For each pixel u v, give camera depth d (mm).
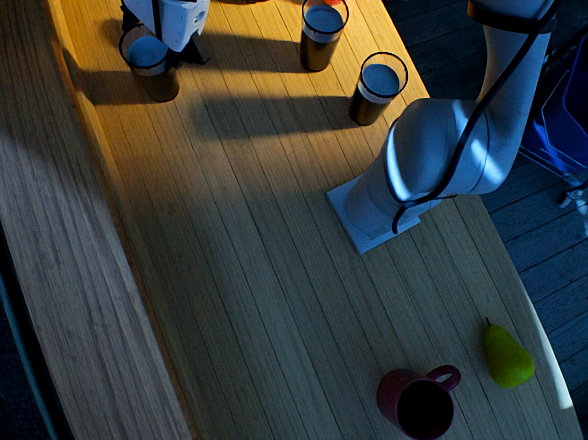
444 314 725
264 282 713
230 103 767
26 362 525
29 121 531
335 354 700
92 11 781
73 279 500
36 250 503
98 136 684
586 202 1757
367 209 618
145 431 476
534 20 336
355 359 701
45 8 564
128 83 760
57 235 508
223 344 690
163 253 710
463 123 411
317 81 787
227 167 745
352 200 674
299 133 766
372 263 732
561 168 1628
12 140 525
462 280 739
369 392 693
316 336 703
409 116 429
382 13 822
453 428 692
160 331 512
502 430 696
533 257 1694
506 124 404
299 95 779
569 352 1634
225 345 690
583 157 1488
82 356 486
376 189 550
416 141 413
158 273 703
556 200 1746
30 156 523
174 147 744
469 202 765
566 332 1648
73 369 482
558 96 1429
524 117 394
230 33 792
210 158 745
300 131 767
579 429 704
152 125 750
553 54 1603
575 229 1729
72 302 496
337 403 686
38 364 546
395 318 718
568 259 1703
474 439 690
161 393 485
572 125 1386
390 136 495
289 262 722
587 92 1650
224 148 751
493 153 412
